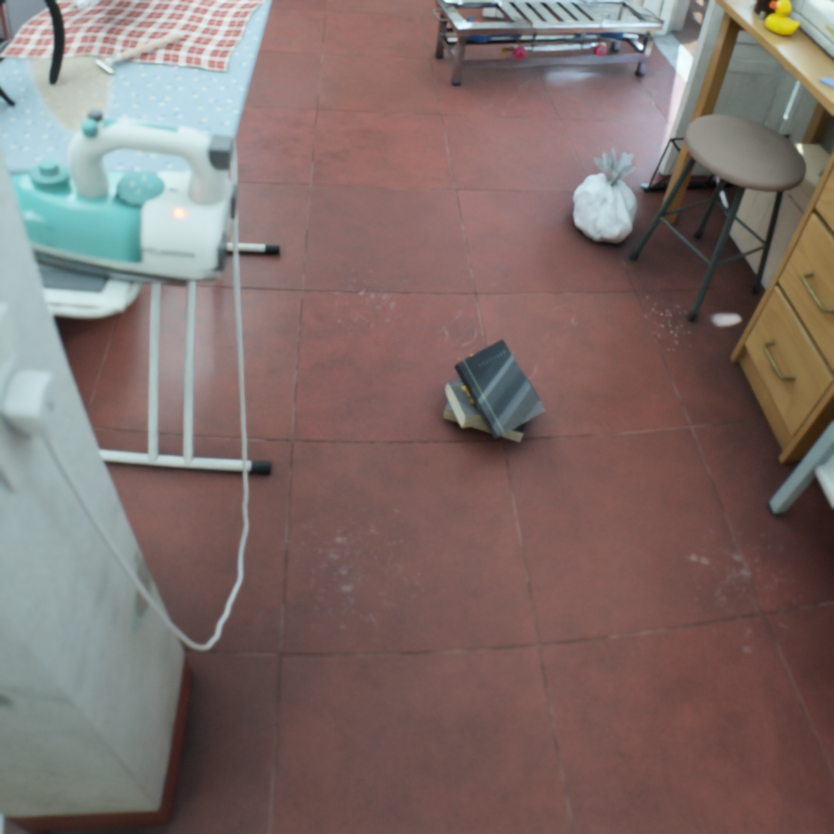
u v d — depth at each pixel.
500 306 1.790
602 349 1.677
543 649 1.040
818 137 2.000
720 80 1.873
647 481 1.350
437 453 1.398
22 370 0.414
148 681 0.706
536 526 1.256
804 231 1.411
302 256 1.896
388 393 1.527
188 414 1.316
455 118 2.585
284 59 2.878
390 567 1.168
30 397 0.394
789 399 1.388
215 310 1.696
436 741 0.906
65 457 0.513
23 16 2.680
